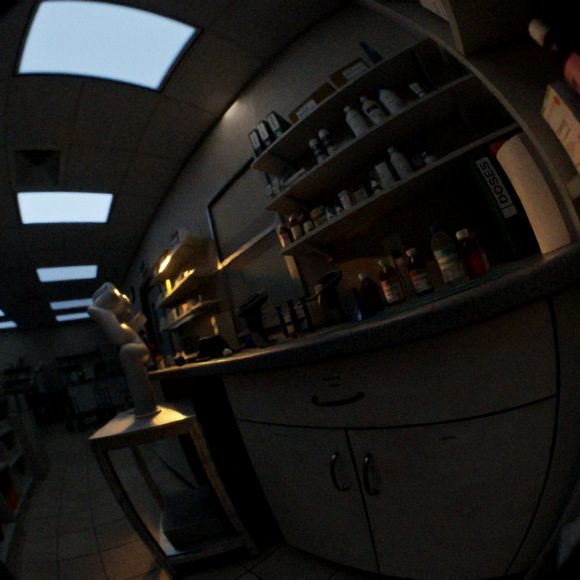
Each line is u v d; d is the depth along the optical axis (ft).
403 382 1.086
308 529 1.629
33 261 7.225
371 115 2.244
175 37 2.574
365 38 2.373
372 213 2.755
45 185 4.464
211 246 5.771
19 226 5.042
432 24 0.471
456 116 1.932
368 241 3.117
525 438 0.585
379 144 2.497
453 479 0.835
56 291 10.878
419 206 2.566
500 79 0.394
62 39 1.196
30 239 5.969
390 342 1.054
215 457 3.703
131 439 1.977
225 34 2.858
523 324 0.663
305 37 3.142
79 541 1.612
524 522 0.380
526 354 0.646
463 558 0.585
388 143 2.492
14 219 4.602
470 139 1.903
